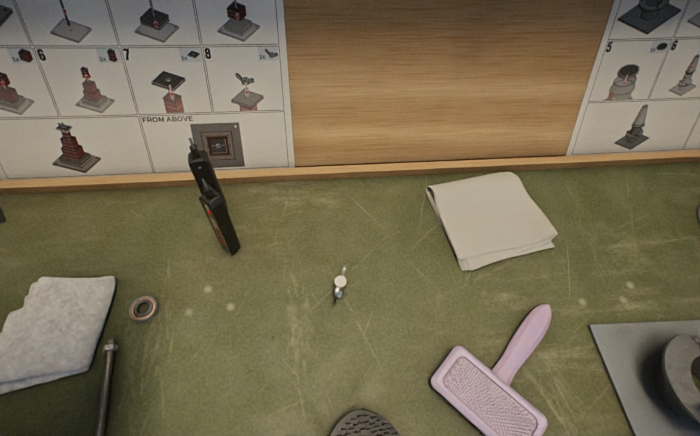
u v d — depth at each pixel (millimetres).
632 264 545
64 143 542
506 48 546
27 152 542
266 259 519
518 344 460
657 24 553
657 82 597
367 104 564
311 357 455
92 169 564
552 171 630
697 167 652
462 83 564
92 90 512
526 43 546
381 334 473
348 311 487
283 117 558
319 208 567
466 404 416
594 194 609
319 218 558
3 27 467
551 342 479
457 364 437
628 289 524
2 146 535
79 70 498
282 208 564
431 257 534
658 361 469
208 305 481
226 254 520
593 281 527
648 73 588
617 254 552
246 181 580
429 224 562
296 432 412
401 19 512
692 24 559
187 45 498
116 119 533
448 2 508
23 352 409
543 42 548
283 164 595
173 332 461
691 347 431
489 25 528
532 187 610
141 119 537
